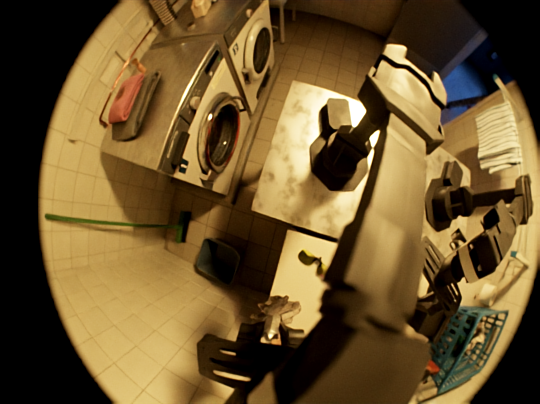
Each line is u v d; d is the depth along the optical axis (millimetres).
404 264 71
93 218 606
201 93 649
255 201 577
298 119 592
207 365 125
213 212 1495
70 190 401
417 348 54
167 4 449
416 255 76
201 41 569
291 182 580
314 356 63
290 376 68
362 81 1569
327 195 577
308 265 584
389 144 105
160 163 547
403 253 72
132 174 913
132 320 502
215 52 604
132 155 538
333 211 574
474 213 902
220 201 1500
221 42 645
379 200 86
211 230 1486
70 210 412
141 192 1049
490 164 571
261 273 1466
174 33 580
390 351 51
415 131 121
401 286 68
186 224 1458
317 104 596
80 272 451
